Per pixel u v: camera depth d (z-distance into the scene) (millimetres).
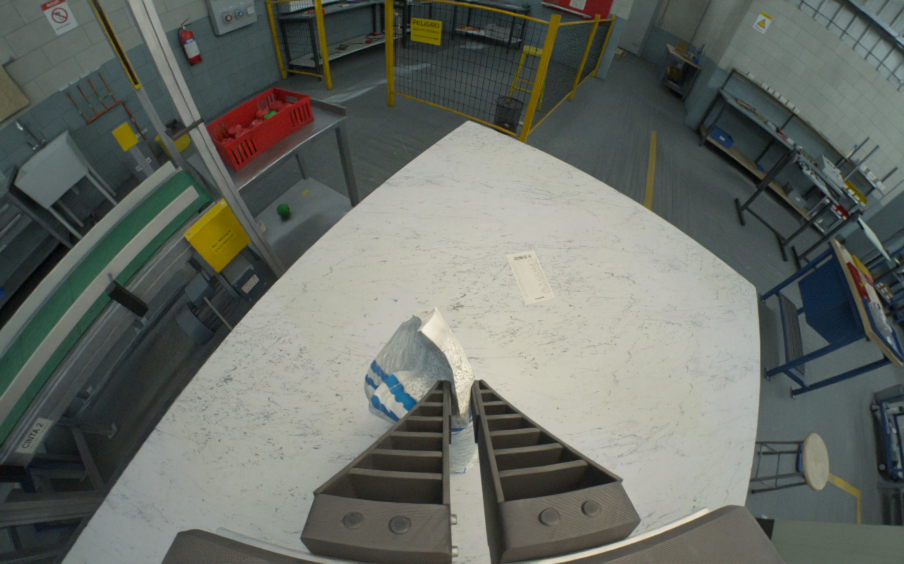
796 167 2740
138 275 586
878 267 2241
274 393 452
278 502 344
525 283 637
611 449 452
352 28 3457
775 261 2149
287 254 1327
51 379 341
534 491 64
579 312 611
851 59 1271
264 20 2283
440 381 114
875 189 1830
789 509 838
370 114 2524
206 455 356
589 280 660
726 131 3286
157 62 284
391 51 2133
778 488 798
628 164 2536
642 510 379
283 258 1312
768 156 3008
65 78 860
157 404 980
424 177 792
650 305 639
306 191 1569
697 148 3239
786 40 1777
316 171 2018
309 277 592
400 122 2463
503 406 97
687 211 2283
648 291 661
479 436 89
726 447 439
